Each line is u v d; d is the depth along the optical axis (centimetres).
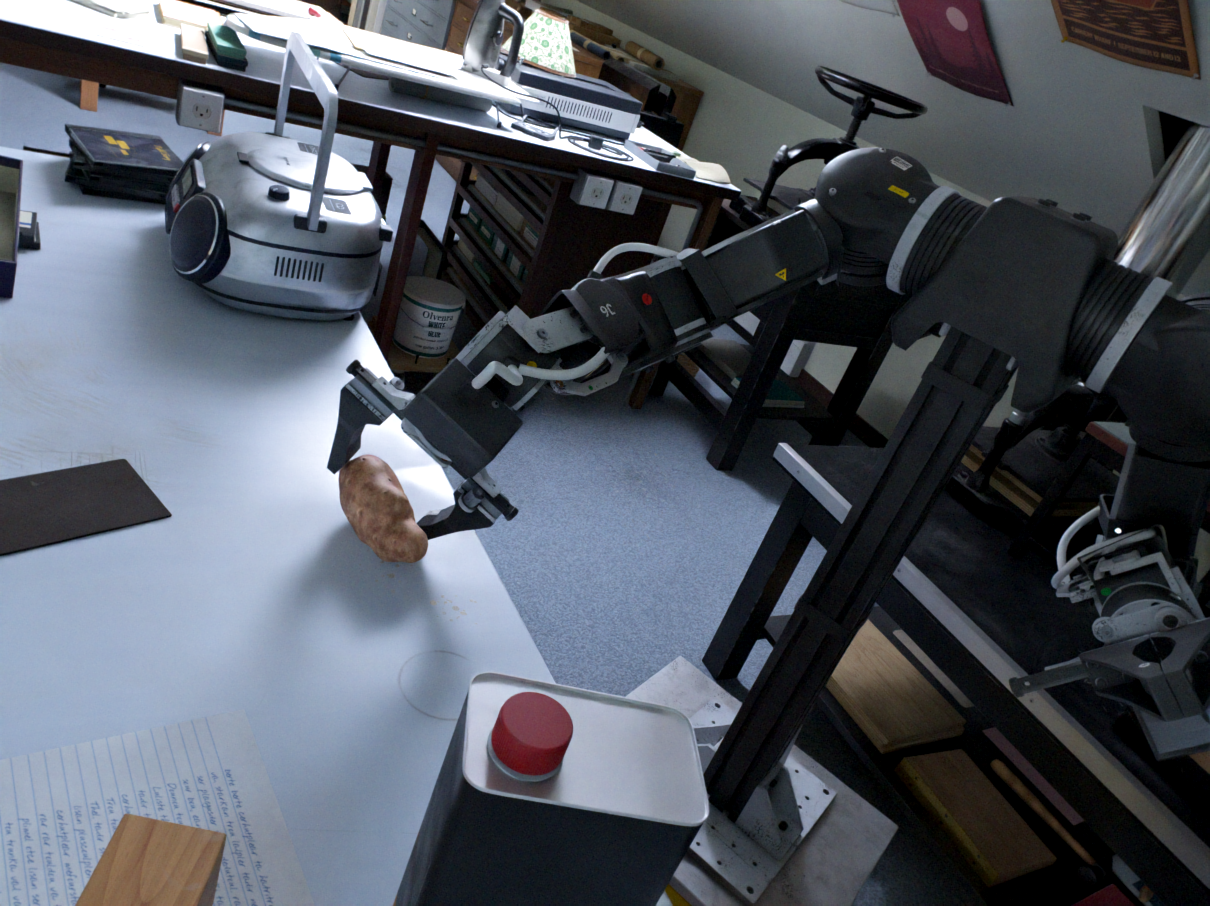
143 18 219.6
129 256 108.6
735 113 433.8
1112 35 202.5
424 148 233.9
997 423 309.9
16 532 65.0
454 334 322.1
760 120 418.4
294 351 101.5
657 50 491.5
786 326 272.5
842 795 118.9
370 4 639.5
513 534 228.9
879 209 80.8
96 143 122.5
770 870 103.5
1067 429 190.8
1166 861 123.2
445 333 274.0
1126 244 222.0
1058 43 221.9
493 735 37.3
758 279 82.5
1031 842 164.4
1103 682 56.6
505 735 36.4
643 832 37.6
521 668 69.9
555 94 268.2
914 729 181.1
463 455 61.0
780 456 183.3
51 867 46.5
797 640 98.4
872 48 301.1
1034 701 135.3
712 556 250.2
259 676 61.2
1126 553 70.4
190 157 113.8
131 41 196.3
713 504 275.9
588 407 306.0
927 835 163.1
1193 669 52.3
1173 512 76.7
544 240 285.4
